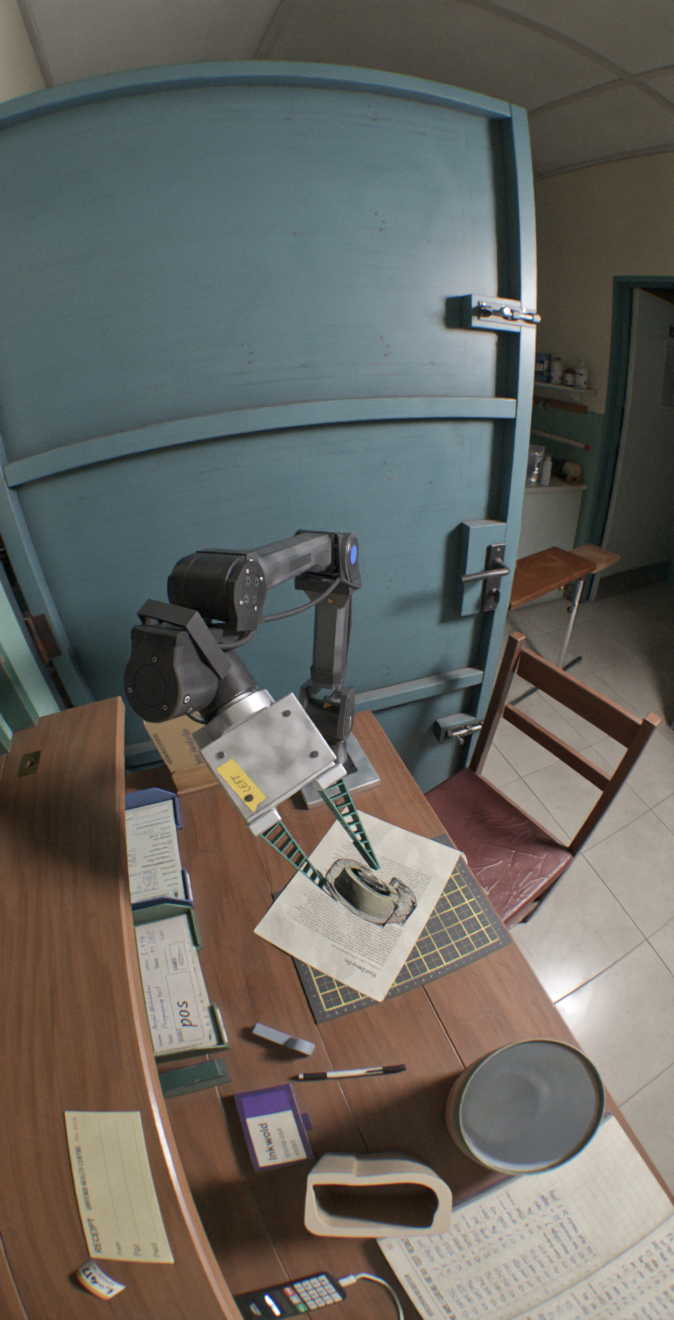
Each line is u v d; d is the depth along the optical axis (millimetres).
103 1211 143
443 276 616
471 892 637
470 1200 268
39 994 296
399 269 595
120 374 586
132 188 399
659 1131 601
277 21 409
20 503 645
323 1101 402
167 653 322
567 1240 187
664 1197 193
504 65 591
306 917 621
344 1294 166
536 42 411
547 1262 167
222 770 370
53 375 547
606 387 1971
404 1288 169
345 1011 503
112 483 686
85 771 526
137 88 262
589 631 2535
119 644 863
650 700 2015
